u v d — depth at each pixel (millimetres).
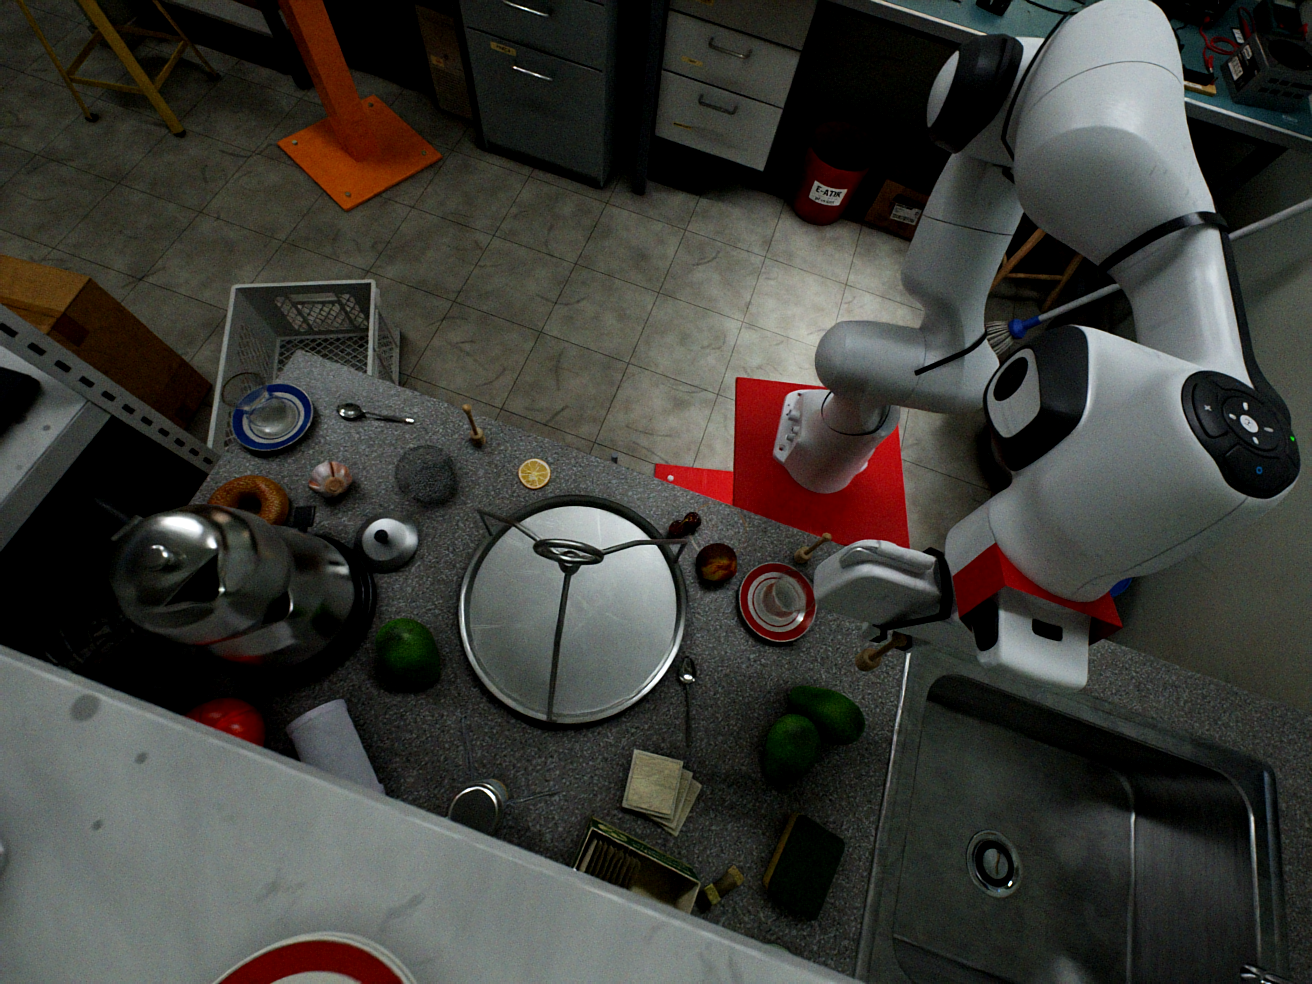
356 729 734
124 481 974
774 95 1834
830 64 2247
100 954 258
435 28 2077
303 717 677
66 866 269
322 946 251
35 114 2194
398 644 702
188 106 2277
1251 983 534
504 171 2304
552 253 2178
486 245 2163
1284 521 1348
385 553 803
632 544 621
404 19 2297
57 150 2142
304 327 1909
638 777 727
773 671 807
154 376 1642
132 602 508
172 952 261
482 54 1956
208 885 271
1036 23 1518
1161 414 301
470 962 269
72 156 2138
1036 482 364
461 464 876
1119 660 859
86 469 904
